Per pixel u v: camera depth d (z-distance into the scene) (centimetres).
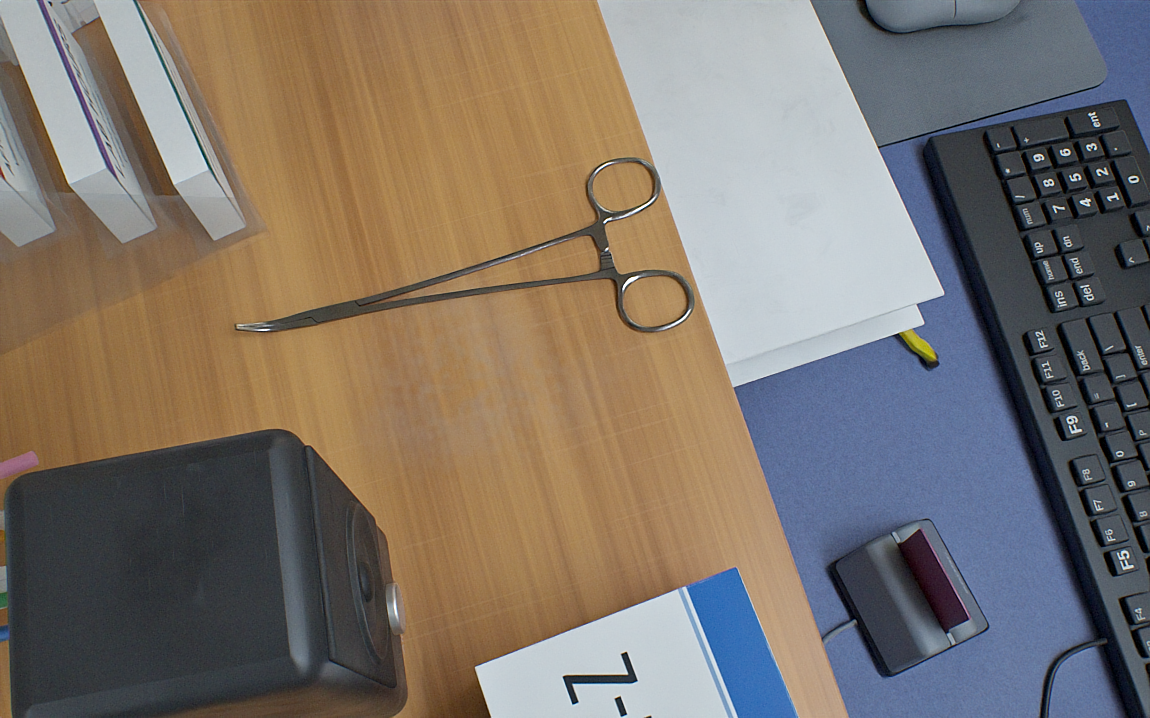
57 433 49.4
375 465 48.8
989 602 77.4
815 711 45.7
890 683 76.0
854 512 79.3
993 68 89.0
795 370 82.4
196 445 33.9
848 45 89.8
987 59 89.3
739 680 40.1
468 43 54.9
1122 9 90.9
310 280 51.4
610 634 40.6
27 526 33.0
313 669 32.1
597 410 49.4
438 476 48.7
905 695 75.7
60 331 50.8
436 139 53.4
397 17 55.3
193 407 49.7
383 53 54.8
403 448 49.0
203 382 50.0
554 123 53.6
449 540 47.9
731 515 48.0
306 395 49.8
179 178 46.8
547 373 50.0
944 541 78.7
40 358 50.4
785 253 61.9
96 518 33.1
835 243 62.0
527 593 47.2
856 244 62.0
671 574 47.3
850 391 81.9
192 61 54.7
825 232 62.2
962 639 72.4
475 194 52.5
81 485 33.4
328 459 48.9
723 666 40.2
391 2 55.6
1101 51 89.8
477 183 52.7
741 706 39.8
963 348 82.7
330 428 49.3
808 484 79.9
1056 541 78.6
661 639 40.5
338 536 35.9
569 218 52.1
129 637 32.1
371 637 38.3
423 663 46.4
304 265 51.6
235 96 54.2
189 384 50.0
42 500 33.2
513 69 54.4
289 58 54.7
